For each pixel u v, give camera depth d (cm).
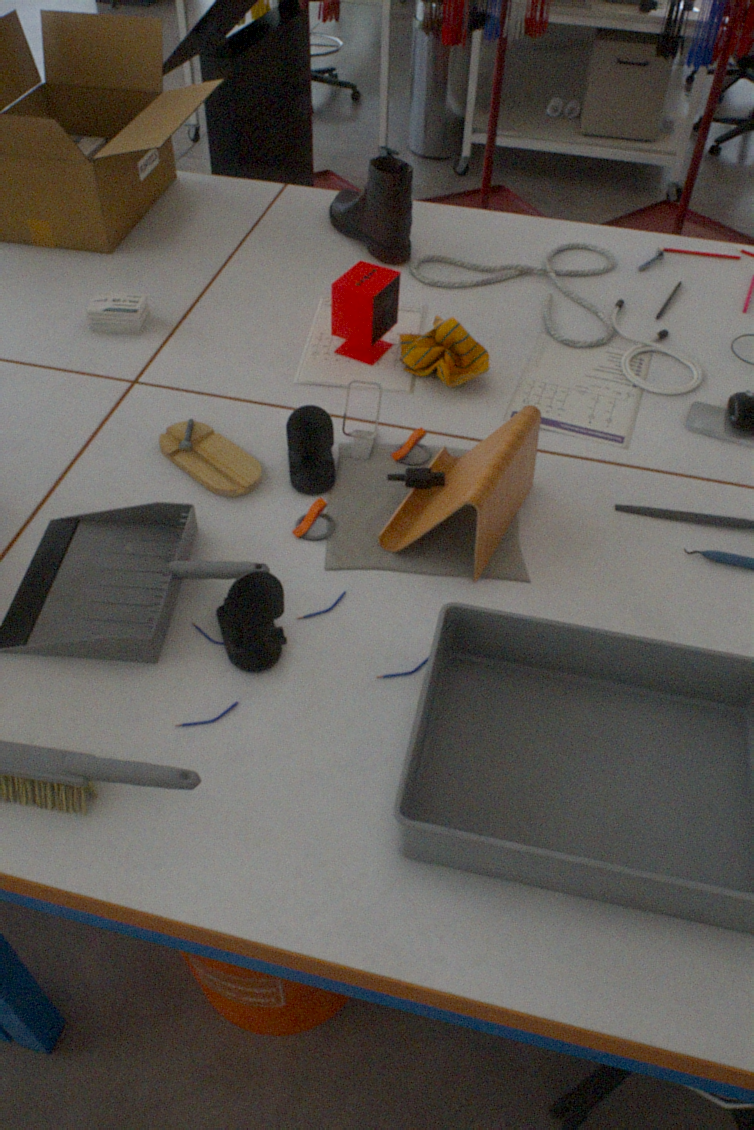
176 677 109.1
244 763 100.9
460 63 404.2
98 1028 158.5
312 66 528.6
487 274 181.5
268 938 87.2
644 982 85.1
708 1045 81.3
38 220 181.2
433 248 188.9
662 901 86.9
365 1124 149.1
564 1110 147.4
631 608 118.7
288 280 177.9
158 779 91.1
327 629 114.9
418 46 403.5
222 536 126.4
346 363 157.4
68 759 93.0
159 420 144.9
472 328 166.8
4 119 158.4
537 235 194.3
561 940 87.7
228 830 95.1
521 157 439.0
